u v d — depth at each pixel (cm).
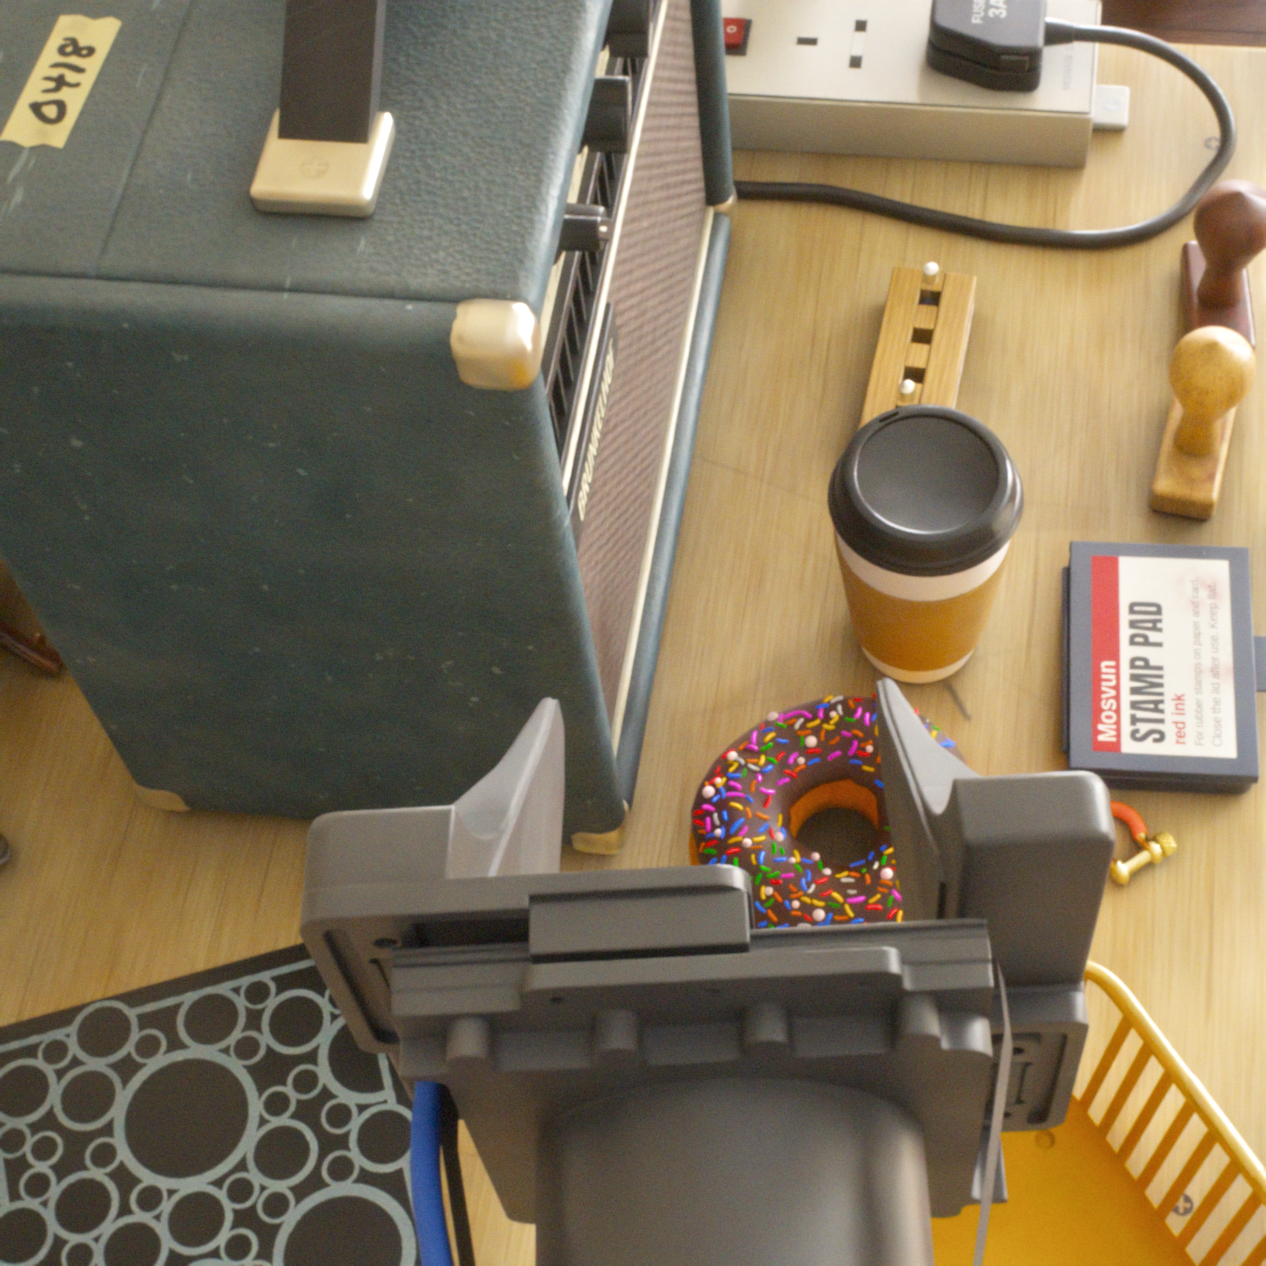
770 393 90.3
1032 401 89.1
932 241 93.8
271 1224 74.0
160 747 76.6
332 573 64.7
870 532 73.9
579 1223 30.2
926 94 93.9
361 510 61.5
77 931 80.2
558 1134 31.3
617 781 75.2
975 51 92.3
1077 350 90.3
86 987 79.0
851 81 94.6
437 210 56.5
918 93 93.9
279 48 60.0
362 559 63.8
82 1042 77.9
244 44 60.2
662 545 83.8
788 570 85.9
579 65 59.0
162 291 55.9
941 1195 35.1
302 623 67.6
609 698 78.3
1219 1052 74.6
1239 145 95.3
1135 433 88.0
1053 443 88.0
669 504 84.8
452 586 64.4
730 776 76.2
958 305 89.2
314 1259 73.3
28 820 82.7
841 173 96.2
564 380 66.1
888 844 75.0
